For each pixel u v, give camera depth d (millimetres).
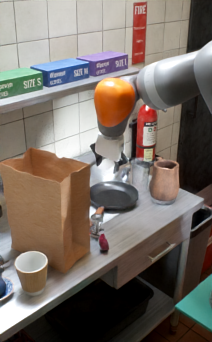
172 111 2424
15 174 1260
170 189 1670
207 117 2782
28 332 1901
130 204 1665
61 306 2046
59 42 1655
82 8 1680
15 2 1451
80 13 1681
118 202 1725
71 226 1329
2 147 1629
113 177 1929
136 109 2169
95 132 1998
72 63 1561
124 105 1208
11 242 1484
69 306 2048
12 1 1444
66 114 1819
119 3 1820
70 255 1361
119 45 1912
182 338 2136
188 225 1754
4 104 1309
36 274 1188
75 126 1885
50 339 1865
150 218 1629
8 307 1198
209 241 2474
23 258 1259
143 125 2096
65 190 1205
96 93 1212
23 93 1409
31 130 1707
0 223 1587
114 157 1399
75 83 1537
